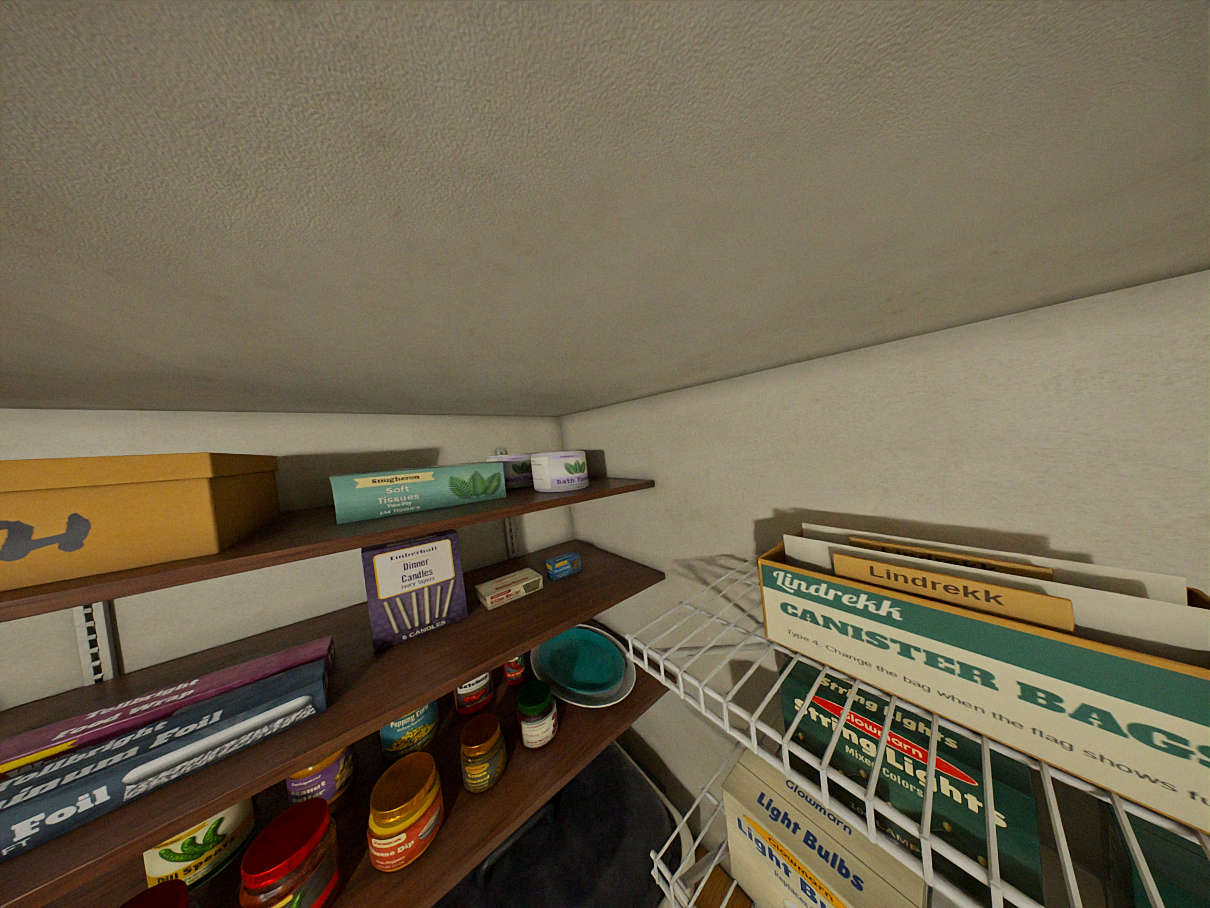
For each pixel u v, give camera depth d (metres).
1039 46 0.077
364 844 0.392
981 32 0.073
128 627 0.428
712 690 0.218
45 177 0.094
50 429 0.399
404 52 0.070
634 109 0.085
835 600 0.222
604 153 0.098
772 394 0.434
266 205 0.109
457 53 0.071
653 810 0.548
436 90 0.078
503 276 0.163
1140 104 0.093
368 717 0.322
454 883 0.358
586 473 0.582
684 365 0.380
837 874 0.213
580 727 0.536
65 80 0.072
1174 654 0.141
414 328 0.221
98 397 0.356
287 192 0.105
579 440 0.836
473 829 0.400
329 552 0.304
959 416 0.301
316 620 0.528
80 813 0.237
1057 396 0.257
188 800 0.252
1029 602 0.162
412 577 0.460
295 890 0.310
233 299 0.168
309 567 0.548
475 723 0.480
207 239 0.124
